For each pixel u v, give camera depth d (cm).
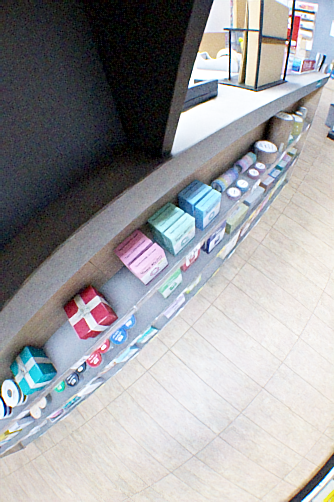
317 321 81.3
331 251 98.4
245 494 41.7
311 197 121.0
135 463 58.7
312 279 92.9
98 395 79.5
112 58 11.0
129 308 41.8
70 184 19.1
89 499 44.3
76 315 36.0
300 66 41.3
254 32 19.2
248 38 21.0
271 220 116.1
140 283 44.4
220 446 59.9
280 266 100.4
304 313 85.1
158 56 8.8
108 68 12.3
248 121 24.8
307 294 89.6
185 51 7.7
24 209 16.3
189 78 10.4
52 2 5.1
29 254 15.4
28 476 48.1
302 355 75.0
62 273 16.9
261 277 99.3
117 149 20.7
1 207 14.1
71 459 59.1
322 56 221.9
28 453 58.1
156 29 7.0
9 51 6.3
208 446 60.8
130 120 17.1
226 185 52.1
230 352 83.4
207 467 54.5
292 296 91.0
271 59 25.5
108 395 79.3
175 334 91.9
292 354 76.5
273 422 61.4
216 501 41.9
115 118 17.7
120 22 7.4
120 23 7.5
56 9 5.8
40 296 16.1
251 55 23.9
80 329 34.5
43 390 33.4
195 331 91.2
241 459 54.1
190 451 60.5
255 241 110.6
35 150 13.7
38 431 58.8
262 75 27.6
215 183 52.1
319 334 77.8
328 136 159.2
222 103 25.7
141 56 9.5
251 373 76.4
